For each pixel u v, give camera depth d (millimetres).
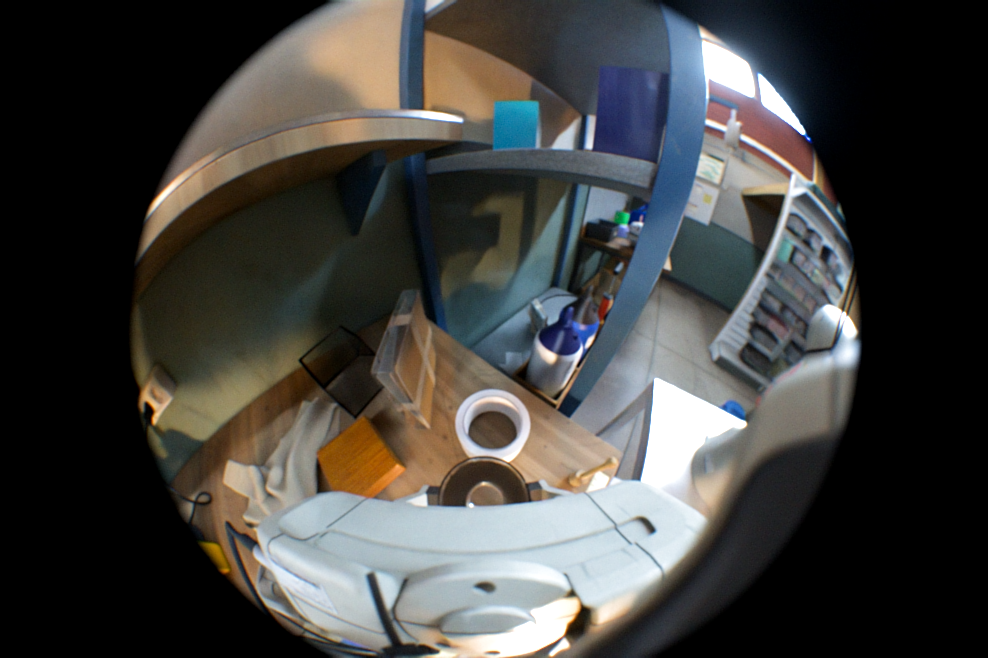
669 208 126
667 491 220
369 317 455
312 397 295
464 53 220
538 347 450
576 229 1234
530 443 270
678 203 118
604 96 129
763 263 901
